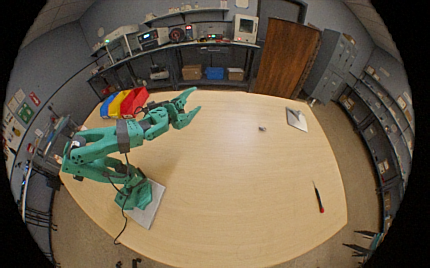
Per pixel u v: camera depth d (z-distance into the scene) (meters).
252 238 0.167
